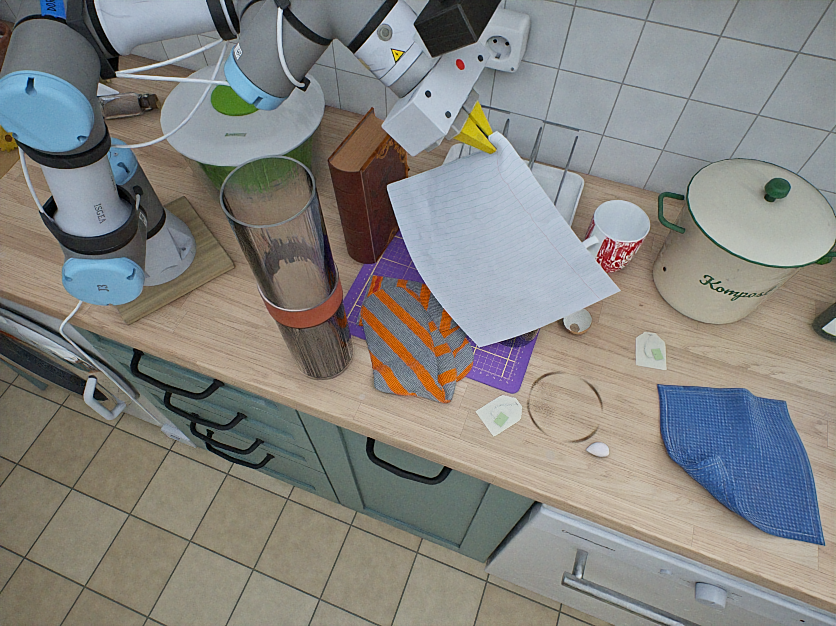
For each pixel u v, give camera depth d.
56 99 0.478
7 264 0.912
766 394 0.795
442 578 1.498
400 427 0.769
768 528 0.696
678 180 0.960
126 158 0.731
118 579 1.495
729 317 0.830
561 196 0.985
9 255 0.921
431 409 0.783
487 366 0.815
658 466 0.741
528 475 0.735
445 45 0.444
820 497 0.721
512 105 0.960
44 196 0.989
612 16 0.783
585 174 1.020
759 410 0.779
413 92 0.490
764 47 0.745
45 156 0.537
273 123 0.854
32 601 1.468
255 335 0.844
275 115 0.862
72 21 0.519
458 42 0.437
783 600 0.735
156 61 1.190
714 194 0.742
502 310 0.738
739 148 0.873
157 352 0.848
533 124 0.976
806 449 0.754
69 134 0.509
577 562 0.882
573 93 0.900
